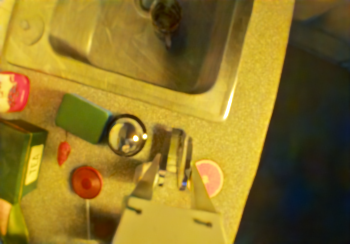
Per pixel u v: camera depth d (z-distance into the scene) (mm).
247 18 365
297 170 1325
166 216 159
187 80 544
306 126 1304
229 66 373
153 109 379
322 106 1296
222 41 402
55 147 383
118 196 391
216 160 387
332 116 1302
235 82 374
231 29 368
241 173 390
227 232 398
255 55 374
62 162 363
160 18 526
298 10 938
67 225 394
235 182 391
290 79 1282
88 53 535
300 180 1331
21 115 378
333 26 932
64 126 348
